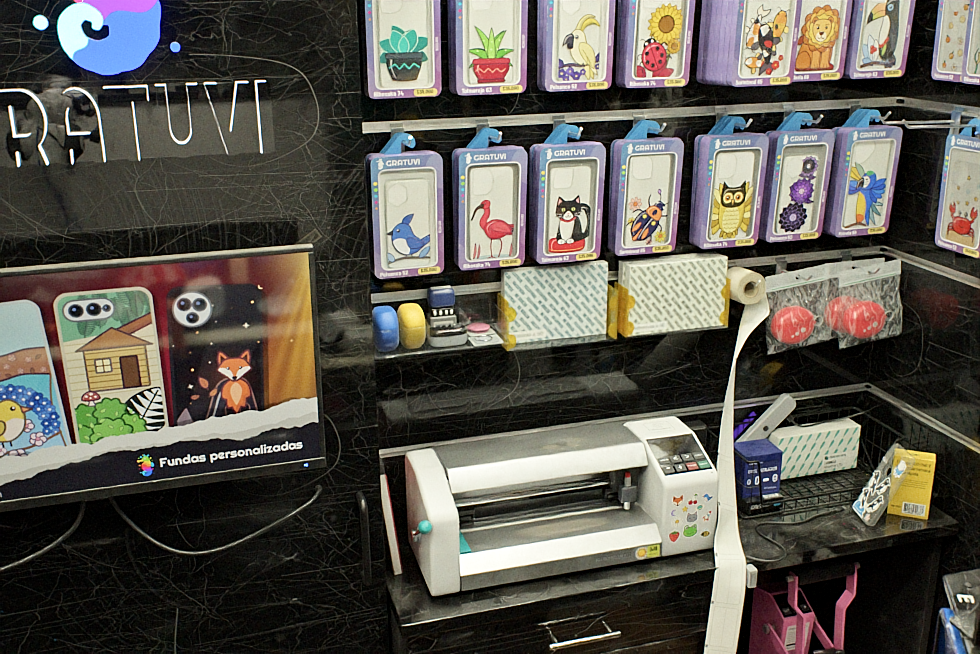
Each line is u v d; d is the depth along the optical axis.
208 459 1.422
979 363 1.777
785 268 1.938
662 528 1.725
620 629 1.724
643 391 1.931
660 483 1.711
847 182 1.850
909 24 1.798
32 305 1.270
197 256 1.307
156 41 1.287
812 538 1.812
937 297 1.861
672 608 1.743
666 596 1.731
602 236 1.808
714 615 1.752
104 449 1.371
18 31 1.258
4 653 1.496
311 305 1.379
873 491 1.866
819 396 2.057
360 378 1.529
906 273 1.935
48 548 1.418
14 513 1.438
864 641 2.150
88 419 1.348
